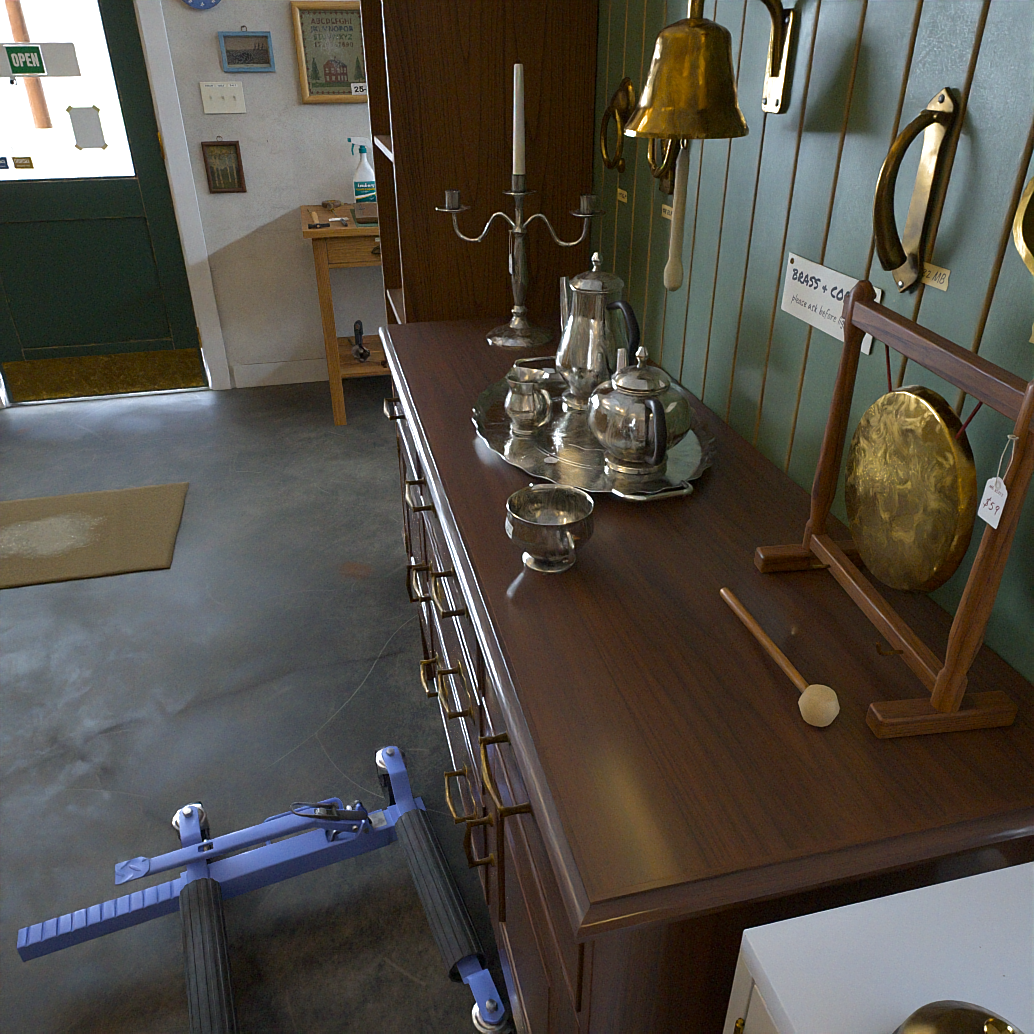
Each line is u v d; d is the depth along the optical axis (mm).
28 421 3619
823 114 941
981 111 724
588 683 747
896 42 815
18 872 1635
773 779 648
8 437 3471
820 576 895
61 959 1479
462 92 1580
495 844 1046
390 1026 1374
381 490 3035
